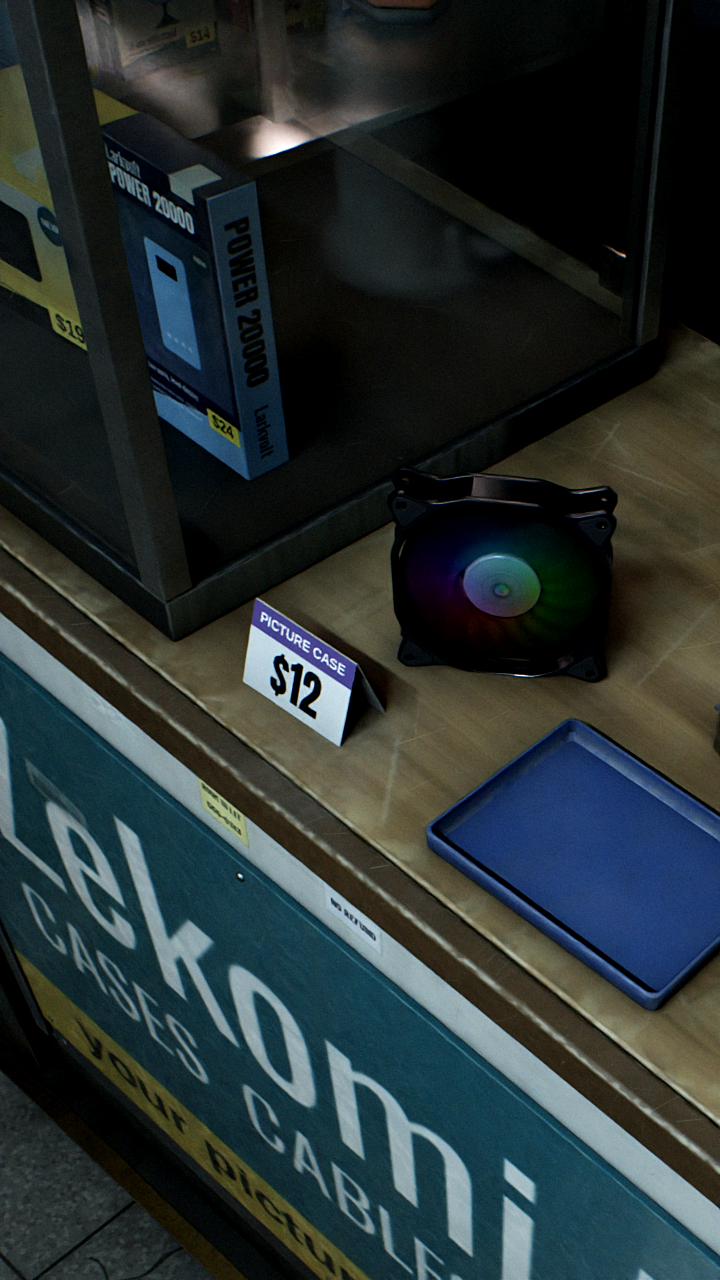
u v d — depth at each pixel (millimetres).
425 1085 923
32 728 1008
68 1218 1595
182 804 922
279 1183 1327
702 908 774
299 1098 1122
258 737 803
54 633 834
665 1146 713
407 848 773
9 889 1329
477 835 781
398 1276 1249
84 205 629
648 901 772
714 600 916
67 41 579
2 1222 1582
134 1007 1287
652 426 1008
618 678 866
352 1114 1058
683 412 1022
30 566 854
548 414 973
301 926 897
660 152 899
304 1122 1153
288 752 799
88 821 1051
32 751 1039
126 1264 1575
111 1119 1668
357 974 884
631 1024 731
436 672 848
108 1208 1608
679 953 755
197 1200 1627
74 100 597
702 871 788
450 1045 855
